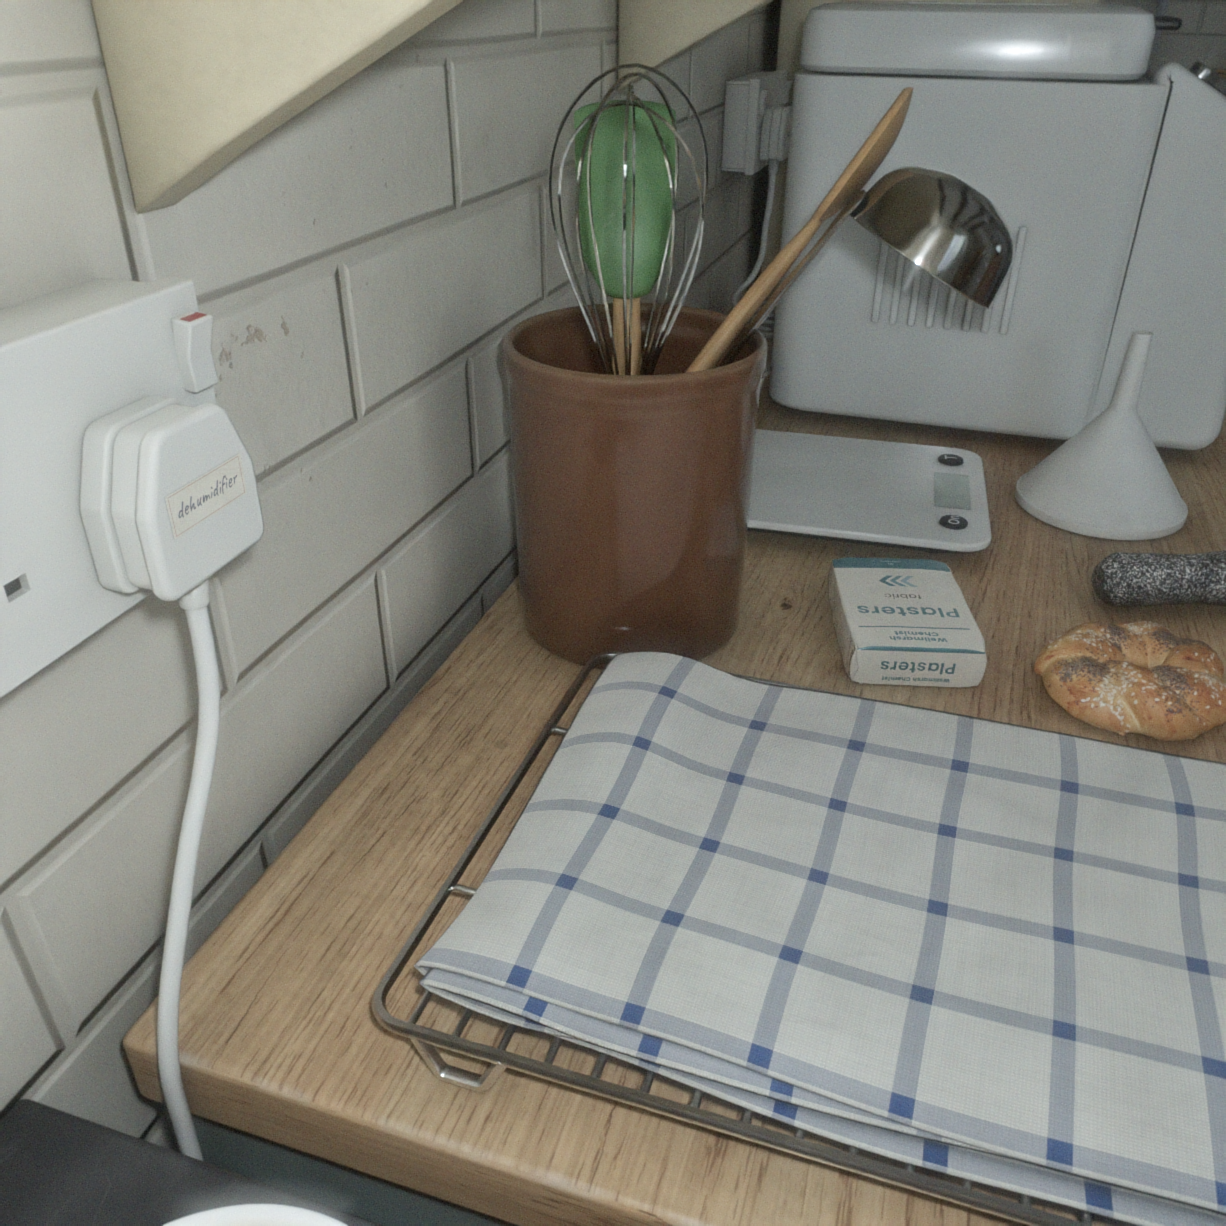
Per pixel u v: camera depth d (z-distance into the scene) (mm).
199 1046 371
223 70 306
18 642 281
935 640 557
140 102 319
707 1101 354
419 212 513
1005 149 759
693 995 354
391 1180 361
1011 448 857
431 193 521
